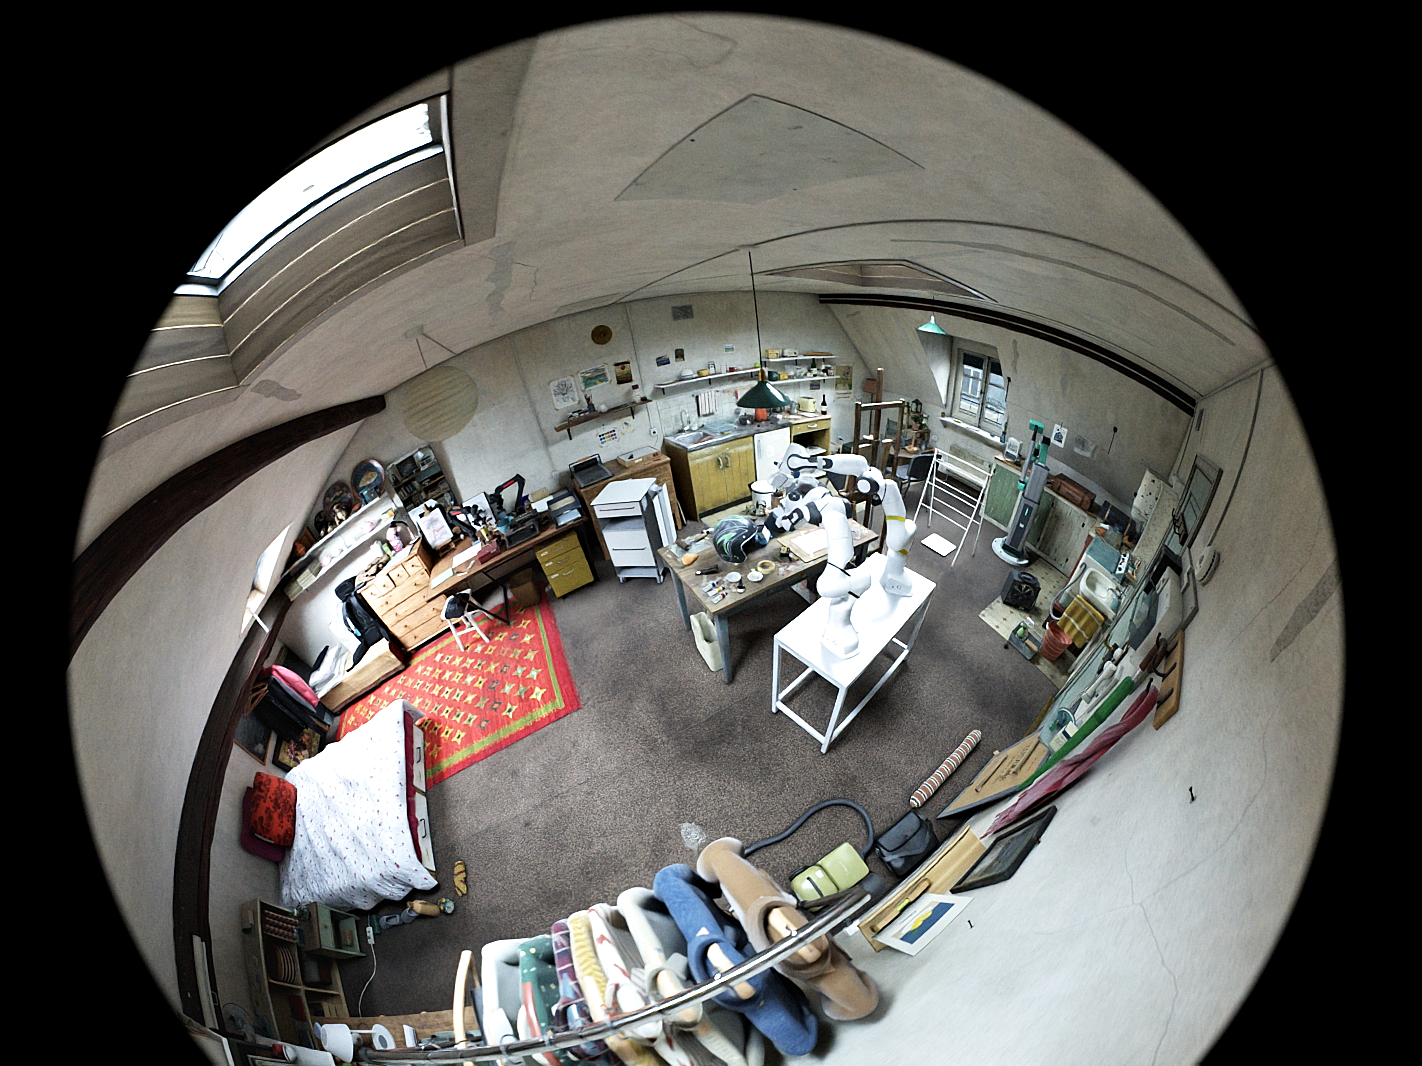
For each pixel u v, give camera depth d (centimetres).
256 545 103.2
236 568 84.8
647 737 234.6
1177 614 38.4
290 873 125.1
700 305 271.7
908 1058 23.2
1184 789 16.8
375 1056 16.8
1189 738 20.7
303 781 182.6
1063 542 268.2
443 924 155.0
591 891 173.0
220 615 79.7
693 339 298.1
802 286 238.4
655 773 217.6
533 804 210.5
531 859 186.4
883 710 223.4
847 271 180.4
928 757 197.0
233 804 106.1
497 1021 33.4
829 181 31.1
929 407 385.5
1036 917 32.5
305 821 155.3
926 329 186.8
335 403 105.5
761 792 201.8
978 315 172.7
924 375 330.6
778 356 334.3
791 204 48.3
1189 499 54.5
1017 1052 11.4
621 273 123.0
